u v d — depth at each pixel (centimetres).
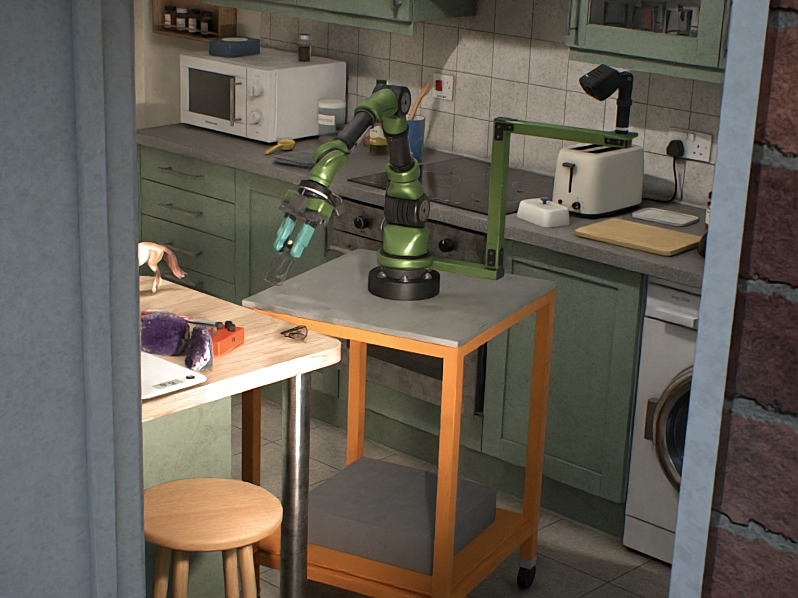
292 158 501.2
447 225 450.9
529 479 404.6
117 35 159.7
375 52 538.9
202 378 306.7
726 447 88.1
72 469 170.4
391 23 490.9
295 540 346.0
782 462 85.8
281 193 502.1
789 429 85.0
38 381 164.0
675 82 458.0
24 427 164.3
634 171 450.8
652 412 416.9
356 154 518.6
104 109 161.0
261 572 419.9
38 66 154.0
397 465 414.2
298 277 385.4
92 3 155.1
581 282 426.3
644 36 424.6
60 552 172.3
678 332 409.0
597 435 434.5
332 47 552.8
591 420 434.8
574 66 481.9
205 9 595.8
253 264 520.9
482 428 463.9
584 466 440.3
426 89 508.9
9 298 158.7
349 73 549.9
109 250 166.2
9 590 168.6
